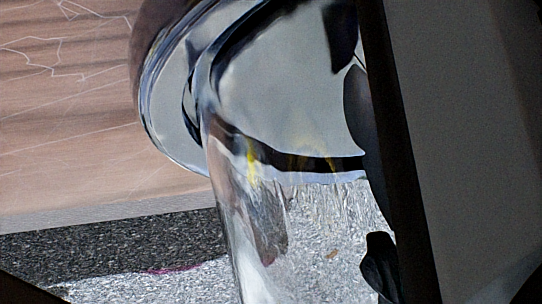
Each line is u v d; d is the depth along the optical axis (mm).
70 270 2376
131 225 2250
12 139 347
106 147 365
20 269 2317
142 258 2404
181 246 2394
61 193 386
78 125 349
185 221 2290
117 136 360
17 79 320
